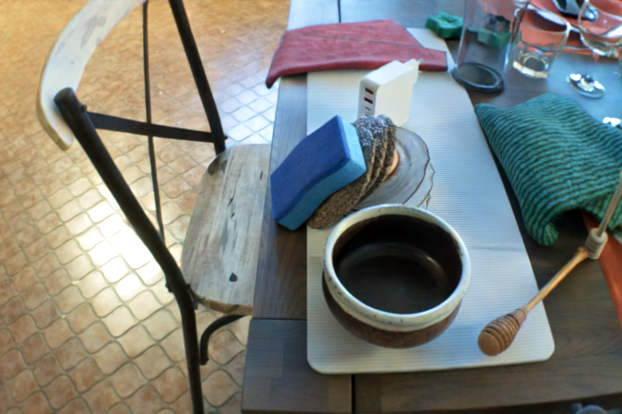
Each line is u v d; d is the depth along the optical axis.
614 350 0.419
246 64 2.260
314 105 0.674
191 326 0.894
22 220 1.605
